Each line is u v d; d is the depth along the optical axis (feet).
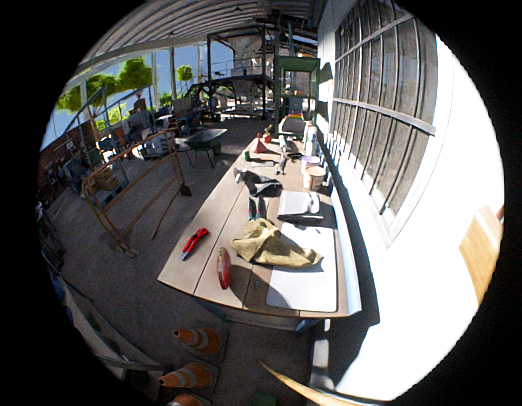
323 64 4.199
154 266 4.215
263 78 19.510
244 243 1.651
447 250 0.477
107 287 3.032
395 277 0.945
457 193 0.447
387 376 0.405
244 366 2.227
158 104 35.966
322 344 2.042
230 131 18.003
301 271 1.498
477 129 0.218
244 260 1.621
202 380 1.551
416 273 0.711
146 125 11.692
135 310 2.817
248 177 3.030
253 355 2.484
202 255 1.642
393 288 0.923
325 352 1.767
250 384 1.825
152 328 2.561
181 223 5.919
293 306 1.207
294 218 2.081
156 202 7.009
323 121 4.856
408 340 0.482
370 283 1.321
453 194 0.481
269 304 1.228
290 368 2.191
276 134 5.149
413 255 0.797
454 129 0.406
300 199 2.278
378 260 1.289
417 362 0.268
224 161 10.638
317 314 1.138
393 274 0.985
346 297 1.236
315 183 2.559
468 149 0.325
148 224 5.752
